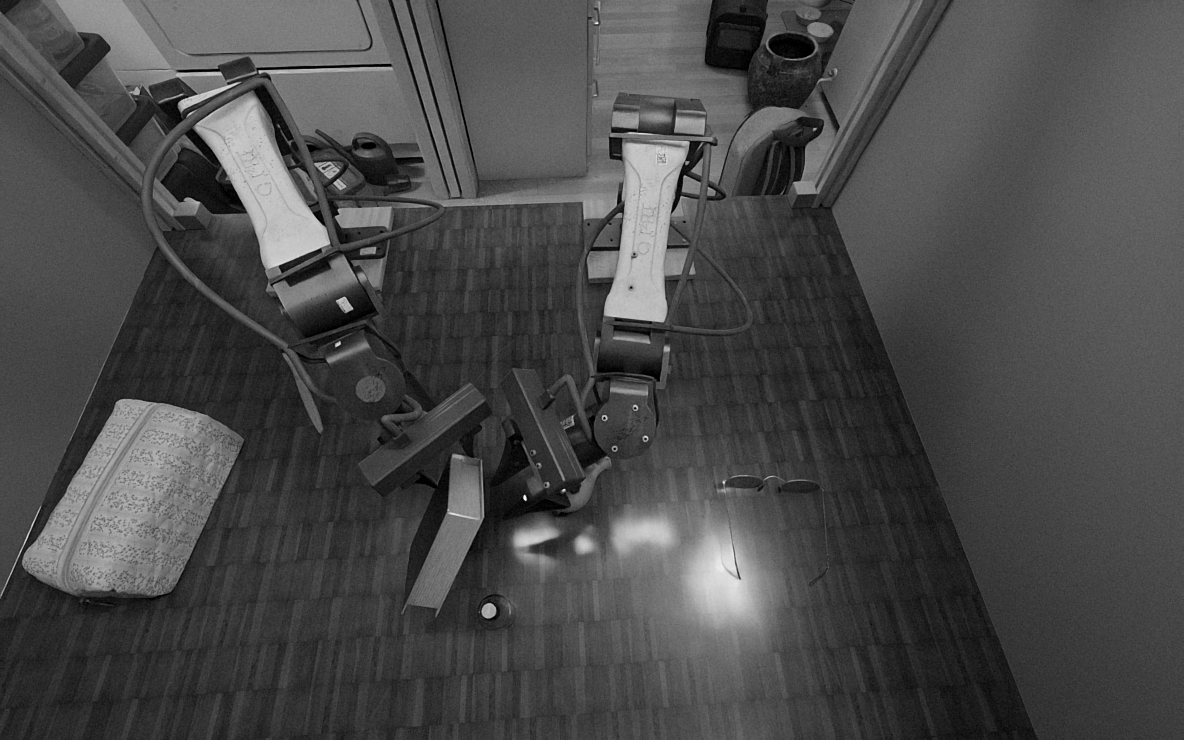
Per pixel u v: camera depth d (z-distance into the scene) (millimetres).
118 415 641
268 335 445
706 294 894
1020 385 595
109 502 589
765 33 2543
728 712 603
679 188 629
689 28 2554
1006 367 613
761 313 876
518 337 846
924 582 674
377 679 614
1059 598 559
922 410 764
